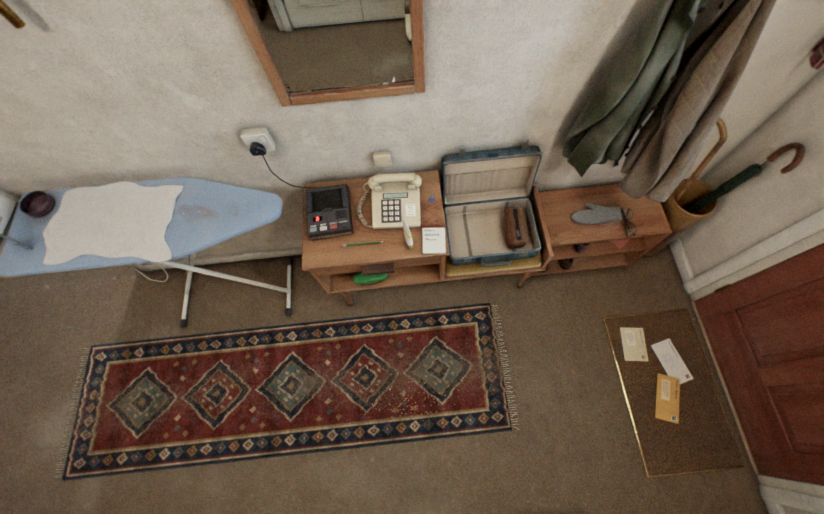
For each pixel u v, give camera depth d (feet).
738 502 5.716
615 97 3.743
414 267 5.921
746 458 5.925
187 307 7.055
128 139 4.252
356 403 6.352
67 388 6.579
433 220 4.989
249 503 5.878
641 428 6.104
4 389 6.600
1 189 4.782
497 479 5.909
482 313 6.853
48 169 4.561
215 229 4.428
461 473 5.951
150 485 6.003
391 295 7.037
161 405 6.421
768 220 5.206
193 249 4.353
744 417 5.962
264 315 6.961
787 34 3.858
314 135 4.492
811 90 4.487
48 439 6.288
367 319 6.867
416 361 6.576
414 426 6.200
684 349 6.534
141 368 6.654
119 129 4.107
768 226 5.215
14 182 4.710
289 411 6.334
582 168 4.678
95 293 7.203
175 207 4.550
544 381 6.417
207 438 6.215
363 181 5.236
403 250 4.844
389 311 6.928
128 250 4.355
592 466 5.940
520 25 3.468
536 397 6.328
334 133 4.495
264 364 6.624
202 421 6.312
